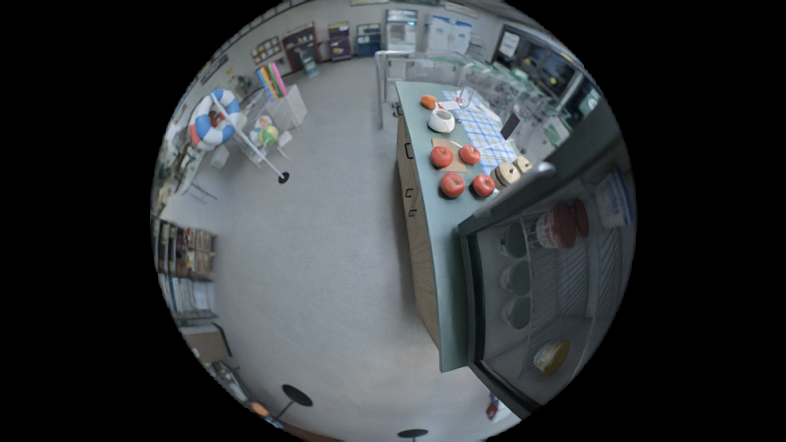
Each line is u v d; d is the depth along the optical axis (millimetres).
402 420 656
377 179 1582
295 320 1122
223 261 1227
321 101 2101
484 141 648
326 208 1481
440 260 480
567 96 980
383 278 1295
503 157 623
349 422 585
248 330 978
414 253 1051
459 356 368
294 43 1864
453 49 2511
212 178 1670
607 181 58
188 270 985
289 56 2214
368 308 1209
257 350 894
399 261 1342
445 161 519
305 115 1950
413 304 1226
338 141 1753
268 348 944
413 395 858
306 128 1864
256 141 1162
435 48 2575
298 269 1289
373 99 2062
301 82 2550
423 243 745
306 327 1109
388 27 1892
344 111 1961
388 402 813
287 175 1593
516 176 501
